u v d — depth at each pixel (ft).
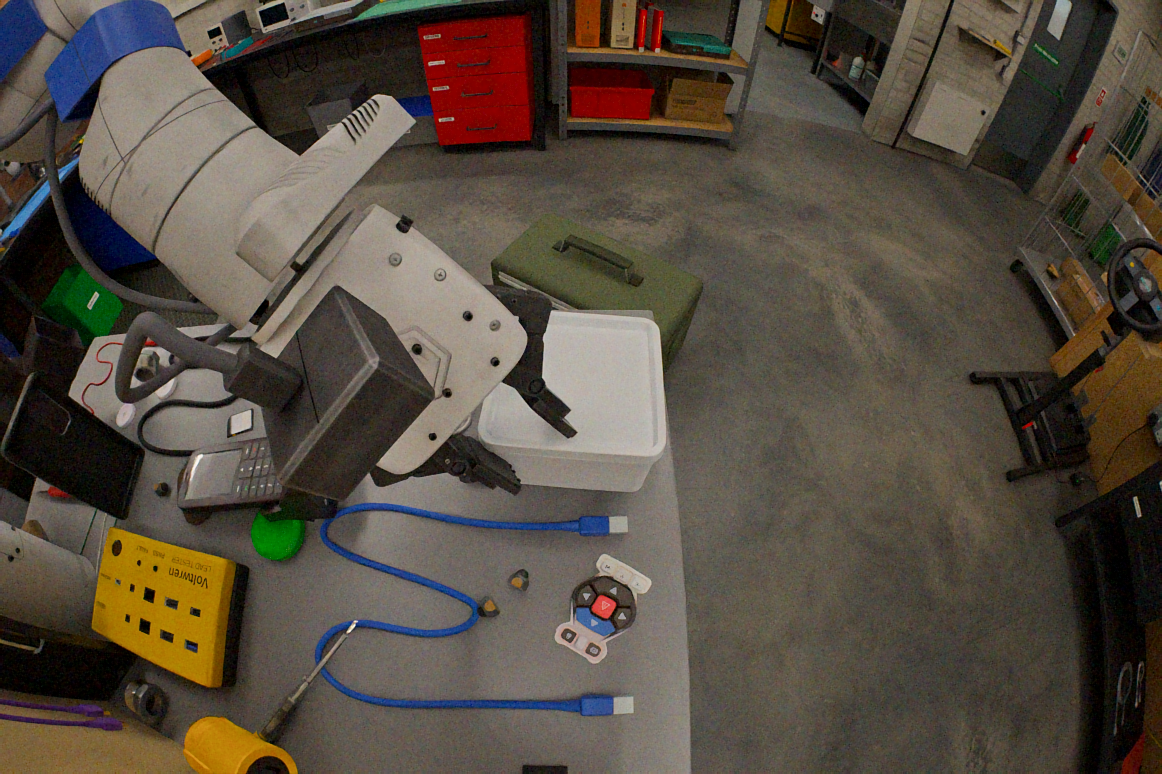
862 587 2.970
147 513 1.010
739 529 3.327
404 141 6.688
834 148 6.808
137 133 0.305
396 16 4.155
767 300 4.623
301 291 0.476
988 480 3.342
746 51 6.010
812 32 10.404
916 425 3.747
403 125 0.457
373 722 0.776
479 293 0.622
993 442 3.571
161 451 1.107
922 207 5.961
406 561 0.989
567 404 0.946
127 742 0.502
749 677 2.693
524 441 0.867
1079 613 2.263
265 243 0.326
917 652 2.581
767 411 3.891
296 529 0.982
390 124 0.439
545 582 0.966
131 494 1.028
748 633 2.878
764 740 2.405
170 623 0.748
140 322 0.219
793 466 3.593
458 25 4.473
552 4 5.563
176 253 0.399
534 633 0.903
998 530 3.037
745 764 2.317
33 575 0.590
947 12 4.175
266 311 0.631
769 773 2.248
